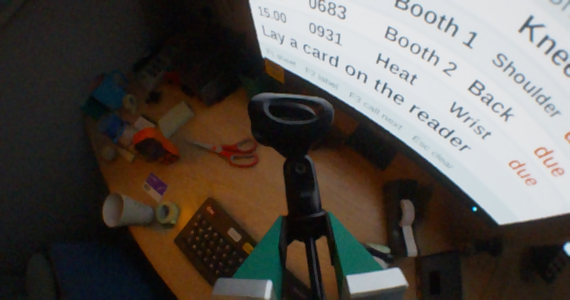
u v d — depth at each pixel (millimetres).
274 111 155
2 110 251
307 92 485
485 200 212
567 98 65
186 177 449
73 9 309
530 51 72
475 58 112
